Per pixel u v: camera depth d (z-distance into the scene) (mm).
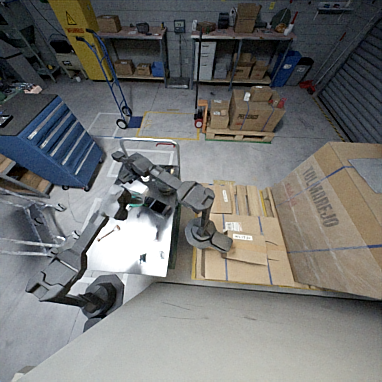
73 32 2647
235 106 2034
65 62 3184
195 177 1993
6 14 2447
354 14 2483
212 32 2491
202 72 2955
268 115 2018
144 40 2988
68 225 1650
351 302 1113
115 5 2595
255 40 2867
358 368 342
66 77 3547
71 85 3339
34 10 2723
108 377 260
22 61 2784
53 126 1306
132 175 605
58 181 1679
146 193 947
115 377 262
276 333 488
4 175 1376
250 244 978
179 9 2582
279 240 1136
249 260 929
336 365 346
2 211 1739
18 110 1193
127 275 1395
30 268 1429
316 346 425
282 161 2140
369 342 478
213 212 1343
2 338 1172
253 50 3002
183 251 1507
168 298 806
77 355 309
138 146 2307
